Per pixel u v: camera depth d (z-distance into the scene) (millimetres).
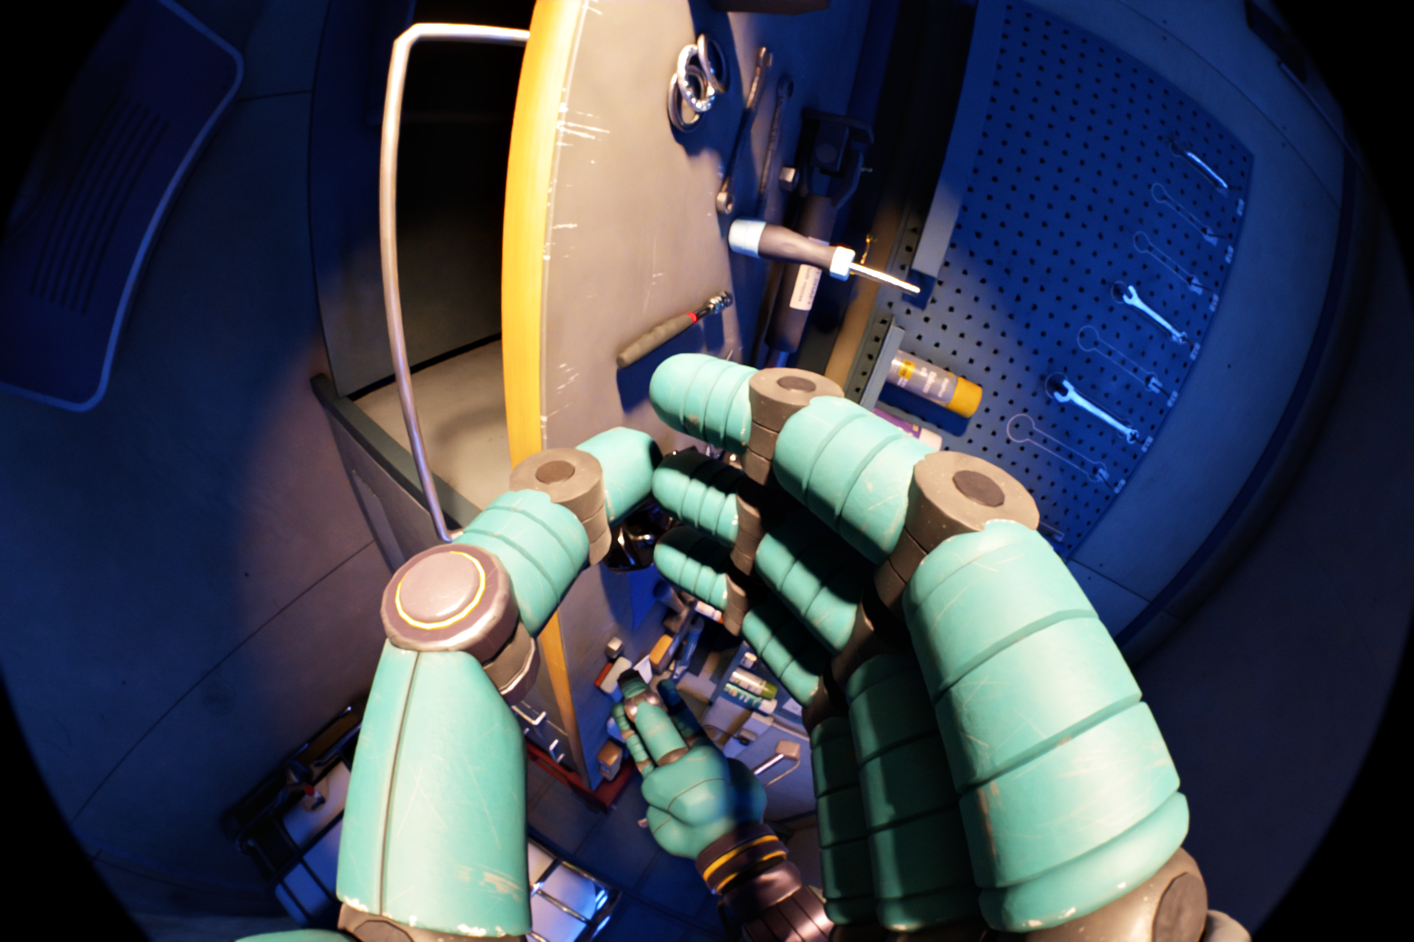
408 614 72
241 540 576
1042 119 386
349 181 454
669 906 1932
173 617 371
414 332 757
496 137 679
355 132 406
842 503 84
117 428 222
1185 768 310
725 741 1951
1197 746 313
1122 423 542
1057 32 264
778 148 385
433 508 307
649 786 312
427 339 798
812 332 805
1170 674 541
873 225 666
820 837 77
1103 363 525
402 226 607
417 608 73
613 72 156
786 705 1468
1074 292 507
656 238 275
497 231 833
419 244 665
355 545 948
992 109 426
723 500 130
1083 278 486
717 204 326
